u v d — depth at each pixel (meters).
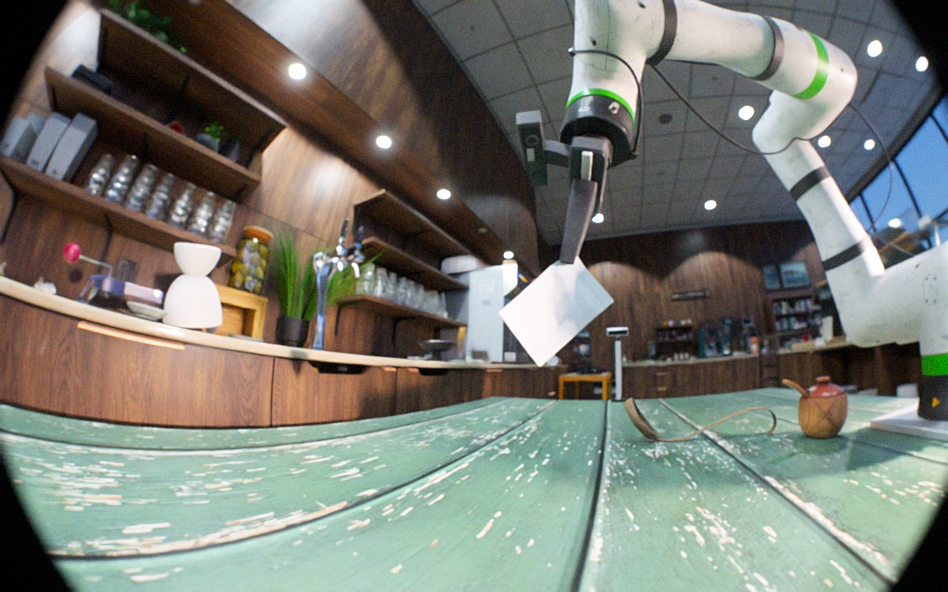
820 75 0.136
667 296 5.002
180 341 0.328
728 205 4.076
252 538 0.117
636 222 5.272
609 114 0.281
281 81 0.919
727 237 4.559
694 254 4.878
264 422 0.444
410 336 1.976
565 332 0.277
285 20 0.699
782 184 3.035
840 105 0.150
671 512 0.185
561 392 2.607
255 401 0.436
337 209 1.469
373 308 1.549
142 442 0.158
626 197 4.469
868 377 0.617
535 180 0.387
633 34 0.217
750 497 0.159
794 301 3.544
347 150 1.494
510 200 3.147
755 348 3.492
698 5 0.166
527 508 0.239
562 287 0.285
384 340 1.742
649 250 5.382
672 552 0.127
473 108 2.460
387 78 1.353
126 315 0.232
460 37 1.996
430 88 1.778
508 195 3.102
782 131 0.284
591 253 5.999
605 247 5.874
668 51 0.228
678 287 4.925
